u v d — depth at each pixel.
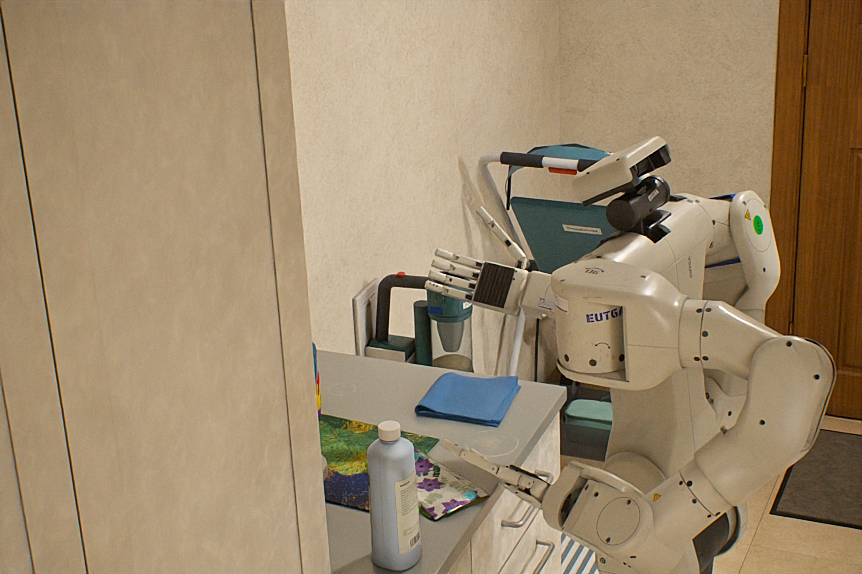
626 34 4.495
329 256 3.330
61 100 1.456
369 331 3.540
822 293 4.573
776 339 1.932
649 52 4.490
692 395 2.326
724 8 4.358
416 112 3.669
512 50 4.225
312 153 3.198
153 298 1.649
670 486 2.000
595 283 2.028
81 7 1.472
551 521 2.130
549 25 4.485
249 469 1.896
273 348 1.916
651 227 2.245
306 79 3.135
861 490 4.328
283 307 1.922
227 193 1.767
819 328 4.619
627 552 1.981
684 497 1.982
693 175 4.584
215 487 1.823
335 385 3.090
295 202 1.918
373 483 2.457
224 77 1.730
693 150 4.554
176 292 1.691
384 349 3.507
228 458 1.843
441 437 2.886
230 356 1.818
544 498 2.137
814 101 4.362
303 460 2.026
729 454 1.961
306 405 2.014
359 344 3.501
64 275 1.493
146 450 1.673
